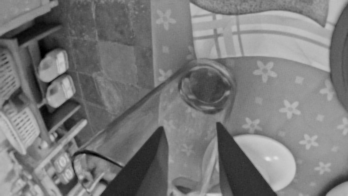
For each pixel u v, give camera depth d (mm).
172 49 238
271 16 177
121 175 60
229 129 266
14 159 1585
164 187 74
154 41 244
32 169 1560
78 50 1598
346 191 209
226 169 57
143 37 1310
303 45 178
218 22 201
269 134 247
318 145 226
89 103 1904
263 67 208
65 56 1668
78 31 1491
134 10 1227
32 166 1596
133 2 1199
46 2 1281
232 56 214
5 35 1398
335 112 197
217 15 197
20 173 1661
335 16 150
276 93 216
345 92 176
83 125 2050
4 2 973
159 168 70
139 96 1598
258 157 256
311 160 240
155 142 72
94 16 1364
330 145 219
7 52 1209
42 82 1686
